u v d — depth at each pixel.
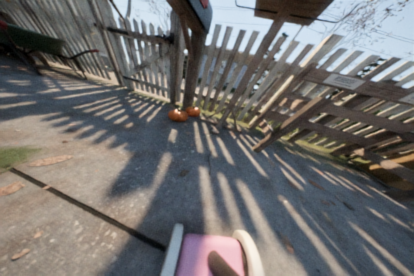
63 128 0.531
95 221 0.267
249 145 0.887
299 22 0.572
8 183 0.291
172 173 0.451
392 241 0.420
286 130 0.601
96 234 0.248
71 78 1.375
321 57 0.791
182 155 0.569
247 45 0.842
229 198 0.413
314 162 0.903
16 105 0.603
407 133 0.799
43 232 0.232
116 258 0.225
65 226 0.248
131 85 1.537
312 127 1.012
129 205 0.314
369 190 0.718
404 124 0.777
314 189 0.586
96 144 0.491
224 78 1.071
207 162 0.569
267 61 0.870
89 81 1.462
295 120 0.544
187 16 0.626
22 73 1.093
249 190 0.471
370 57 0.689
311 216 0.431
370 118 0.818
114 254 0.229
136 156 0.486
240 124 1.395
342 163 1.042
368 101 0.840
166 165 0.482
